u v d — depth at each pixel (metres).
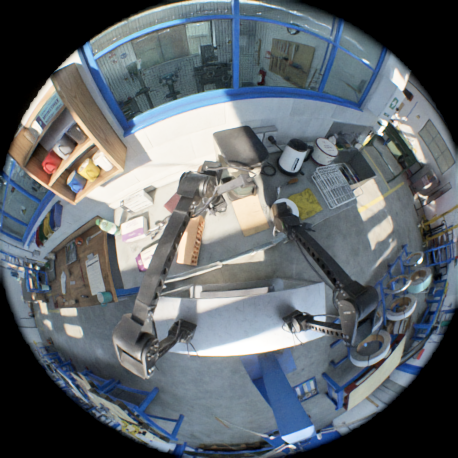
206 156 0.838
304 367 1.178
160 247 0.265
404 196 1.943
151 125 0.489
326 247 1.654
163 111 0.473
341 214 1.783
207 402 0.992
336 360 1.147
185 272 0.806
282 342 0.605
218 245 0.777
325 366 1.138
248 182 0.463
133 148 0.552
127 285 0.705
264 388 0.926
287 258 1.629
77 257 0.789
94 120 0.250
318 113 0.672
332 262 0.320
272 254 1.646
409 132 1.353
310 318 0.472
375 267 1.533
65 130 0.211
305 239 0.426
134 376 1.057
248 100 0.532
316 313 0.645
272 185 0.879
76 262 0.775
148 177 0.793
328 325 0.323
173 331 0.462
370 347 1.102
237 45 0.246
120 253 0.761
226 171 0.787
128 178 0.712
